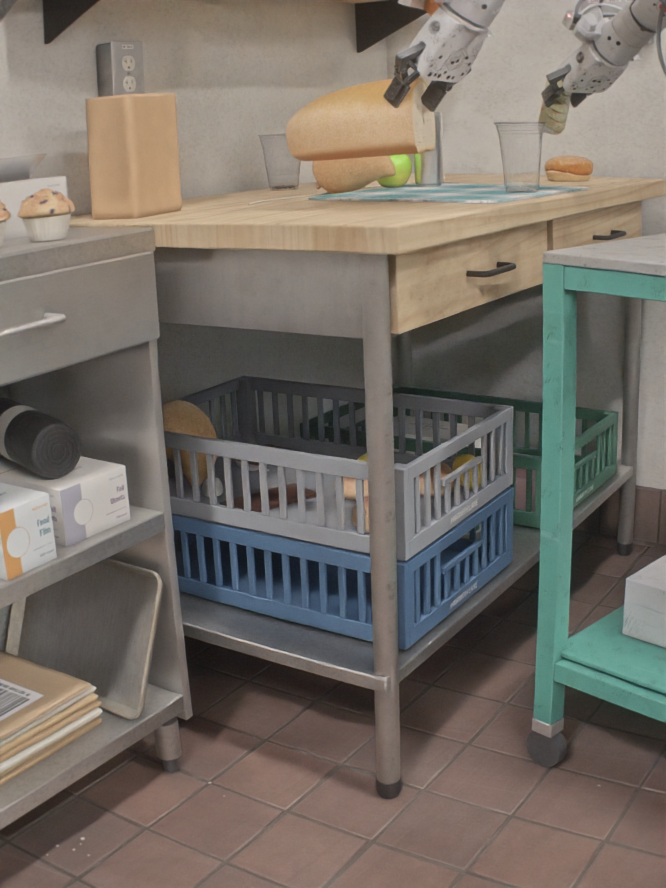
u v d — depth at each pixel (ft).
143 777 5.797
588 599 7.752
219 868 5.012
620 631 5.685
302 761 5.920
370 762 5.886
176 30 6.712
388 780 5.482
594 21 5.605
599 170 8.117
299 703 6.550
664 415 8.346
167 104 5.730
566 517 5.300
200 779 5.780
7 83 5.647
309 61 7.963
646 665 5.301
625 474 8.109
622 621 5.798
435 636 5.703
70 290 4.622
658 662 5.320
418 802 5.488
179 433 6.062
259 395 7.302
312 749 6.040
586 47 5.683
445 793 5.554
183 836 5.263
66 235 4.776
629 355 8.017
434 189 6.547
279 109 7.737
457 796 5.520
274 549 5.853
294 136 5.349
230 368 7.658
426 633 5.742
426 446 7.416
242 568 6.630
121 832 5.293
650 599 5.462
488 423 6.050
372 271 4.751
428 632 5.752
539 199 5.770
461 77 5.073
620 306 8.322
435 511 5.665
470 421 6.478
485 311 8.996
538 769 5.709
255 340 7.859
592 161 8.128
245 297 5.199
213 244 5.086
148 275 5.023
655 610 5.451
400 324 4.893
